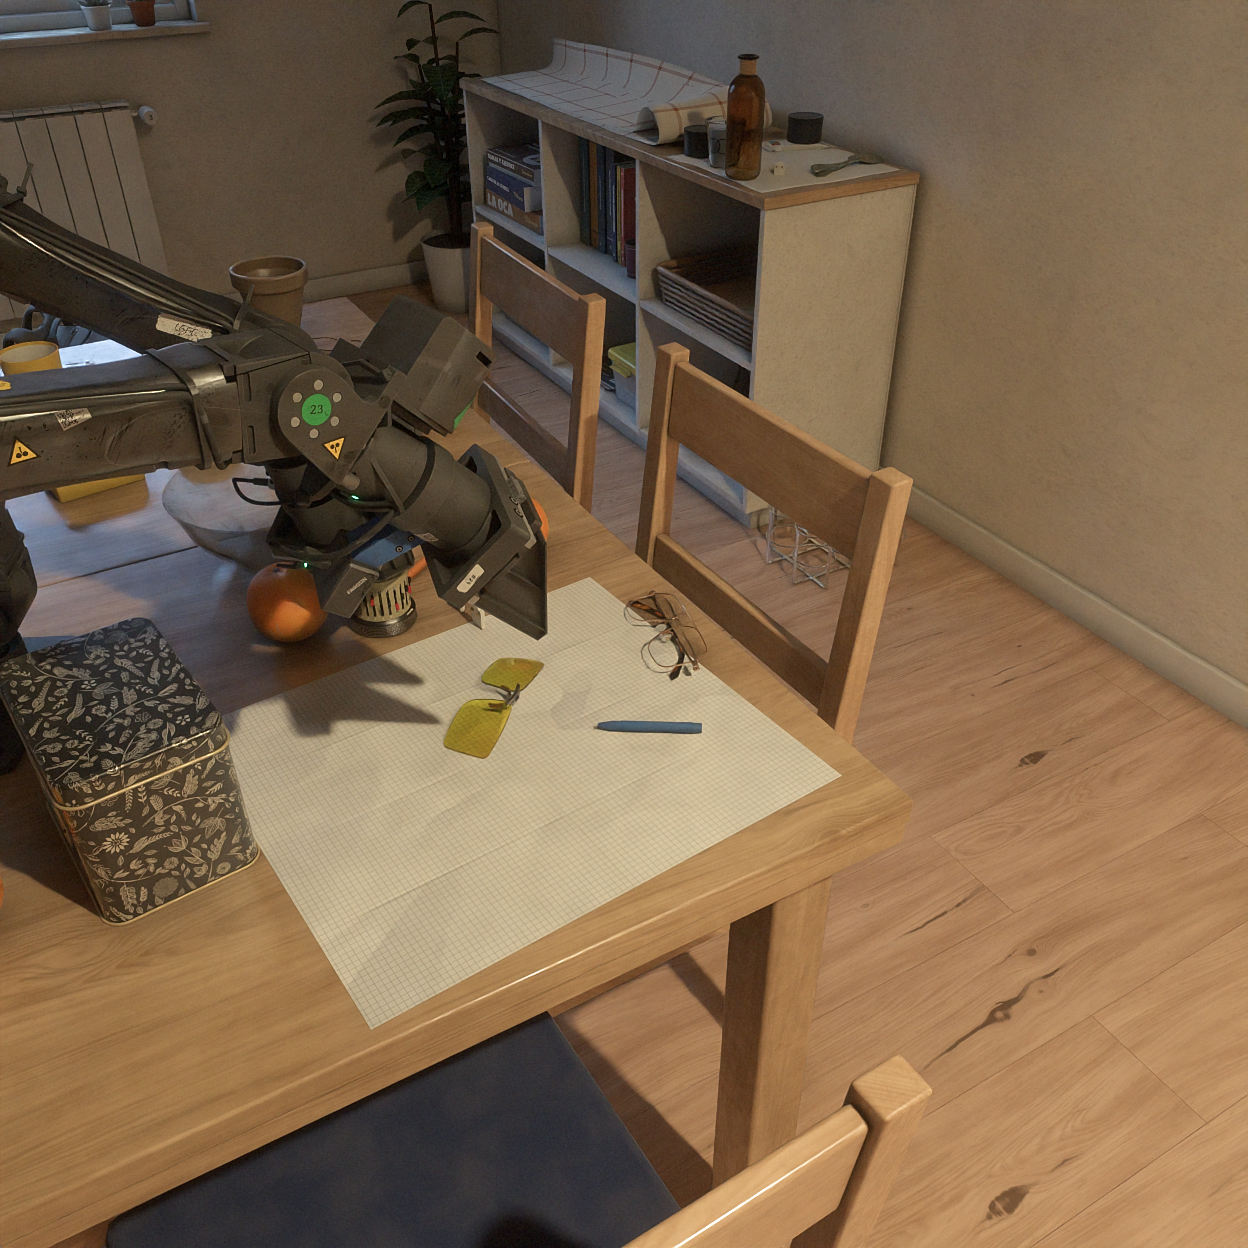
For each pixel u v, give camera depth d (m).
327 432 0.649
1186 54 1.873
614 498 2.890
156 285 0.797
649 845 0.882
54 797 0.757
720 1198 0.513
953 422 2.592
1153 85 1.938
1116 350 2.158
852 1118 0.544
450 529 0.745
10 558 0.930
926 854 1.890
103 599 1.168
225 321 0.820
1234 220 1.886
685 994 1.668
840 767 0.953
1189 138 1.911
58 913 0.831
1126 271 2.090
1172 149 1.943
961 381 2.532
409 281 4.239
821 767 0.953
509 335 3.612
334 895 0.843
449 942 0.807
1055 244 2.207
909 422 2.720
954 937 1.749
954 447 2.613
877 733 2.140
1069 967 1.702
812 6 2.590
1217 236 1.919
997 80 2.212
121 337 0.828
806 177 2.399
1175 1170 1.446
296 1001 0.768
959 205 2.387
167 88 3.547
